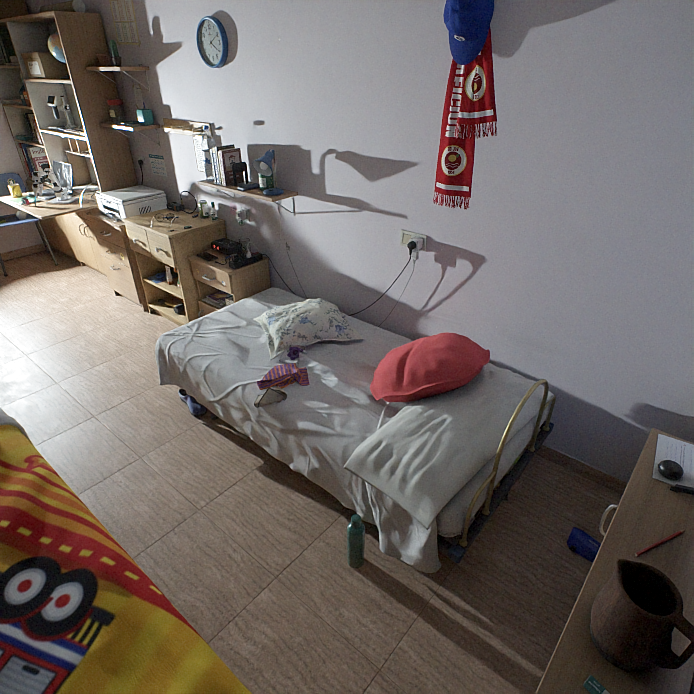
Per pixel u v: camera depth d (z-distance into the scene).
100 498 2.163
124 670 1.084
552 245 1.928
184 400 2.746
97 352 3.245
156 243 3.160
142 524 2.041
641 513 1.181
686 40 1.423
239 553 1.920
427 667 1.556
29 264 4.656
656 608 0.885
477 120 1.905
